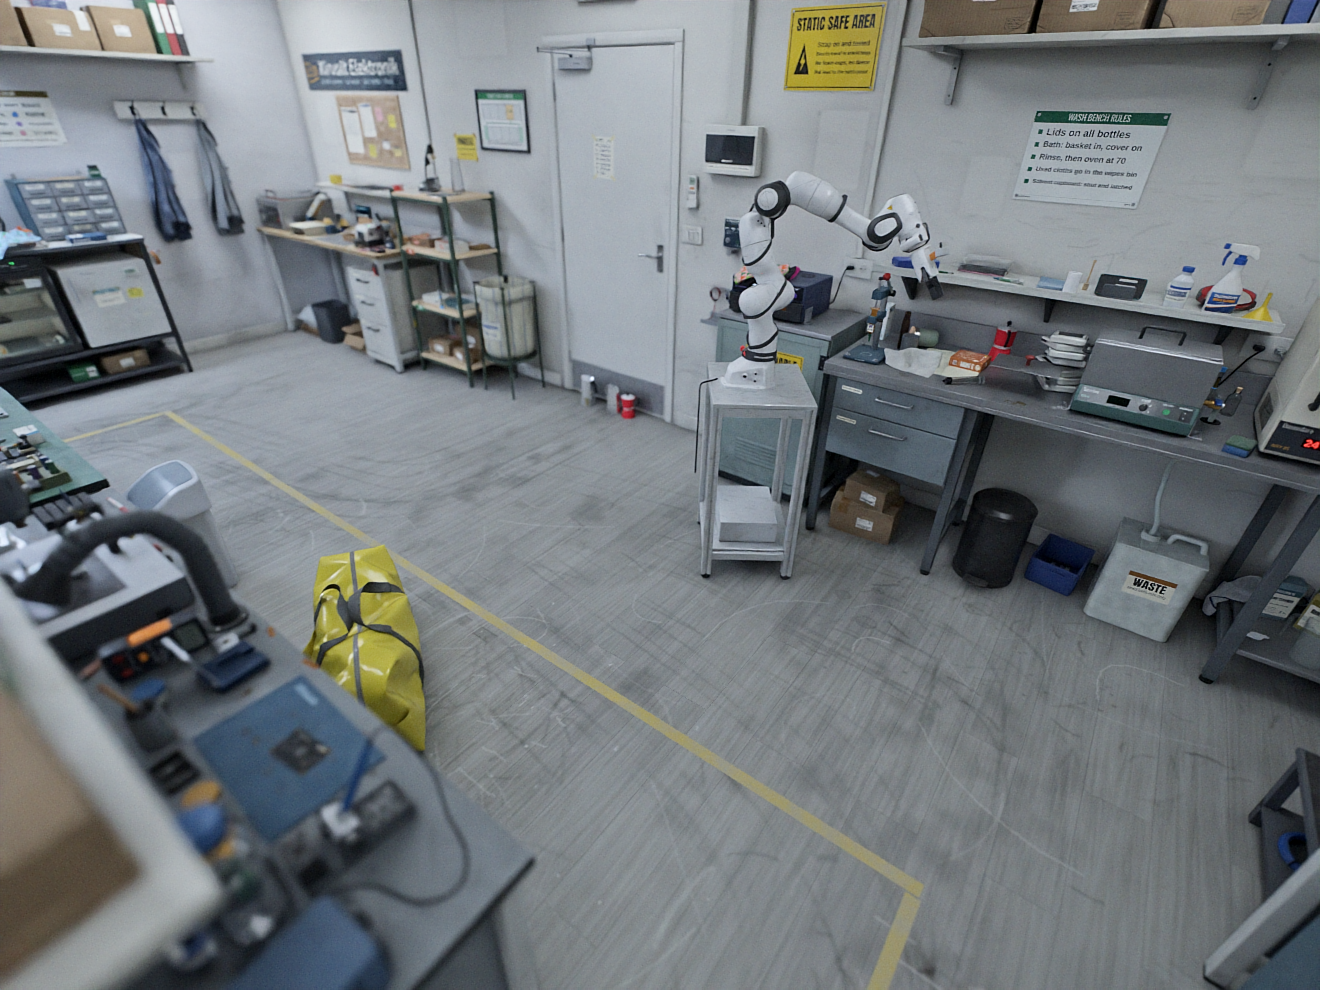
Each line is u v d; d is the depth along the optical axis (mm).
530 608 2590
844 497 3051
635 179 3553
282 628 2467
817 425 2985
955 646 2450
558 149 3789
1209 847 1794
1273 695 2270
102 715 1174
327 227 4900
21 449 1960
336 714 1182
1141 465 2655
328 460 3619
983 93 2461
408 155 4605
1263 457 1976
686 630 2498
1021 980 1510
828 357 2811
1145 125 2224
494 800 1876
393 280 4538
